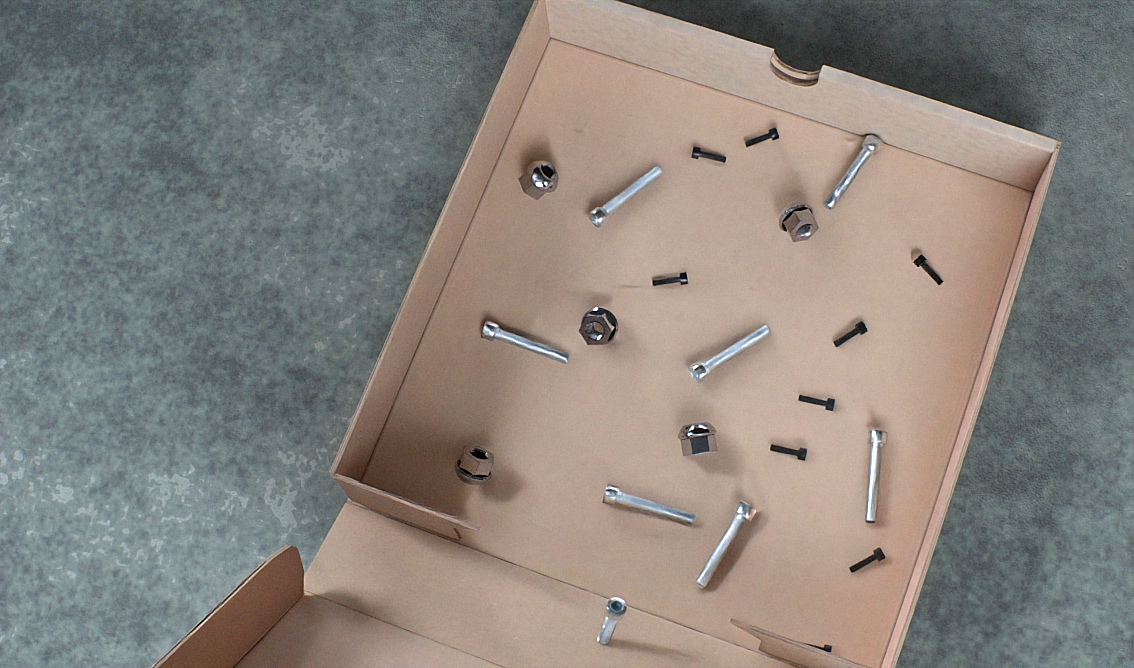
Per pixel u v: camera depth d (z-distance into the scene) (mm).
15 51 1202
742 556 1050
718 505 1062
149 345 1123
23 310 1137
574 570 1054
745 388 1084
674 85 1155
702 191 1129
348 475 1049
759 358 1090
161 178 1162
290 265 1135
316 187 1152
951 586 1039
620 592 1048
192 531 1081
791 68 1103
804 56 1159
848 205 1120
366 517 1071
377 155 1156
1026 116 1135
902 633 967
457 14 1187
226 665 926
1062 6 1160
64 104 1186
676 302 1106
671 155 1139
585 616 1038
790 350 1090
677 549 1054
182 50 1193
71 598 1071
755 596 1042
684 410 1082
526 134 1151
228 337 1121
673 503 1064
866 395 1078
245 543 1076
